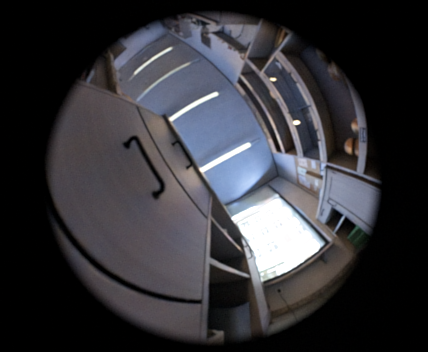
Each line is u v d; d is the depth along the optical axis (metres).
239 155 2.060
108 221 0.051
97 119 0.051
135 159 0.134
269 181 2.269
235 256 0.501
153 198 0.143
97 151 0.057
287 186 1.677
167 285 0.056
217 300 0.221
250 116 1.733
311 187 1.010
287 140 1.018
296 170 1.323
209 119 1.793
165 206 0.162
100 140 0.062
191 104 1.654
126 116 0.126
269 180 2.256
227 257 0.504
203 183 0.484
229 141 1.959
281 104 0.593
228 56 0.686
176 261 0.102
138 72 0.997
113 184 0.076
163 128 0.322
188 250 0.142
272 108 0.860
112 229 0.051
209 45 0.559
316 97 0.234
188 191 0.288
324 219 0.517
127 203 0.088
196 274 0.109
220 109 1.704
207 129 1.874
